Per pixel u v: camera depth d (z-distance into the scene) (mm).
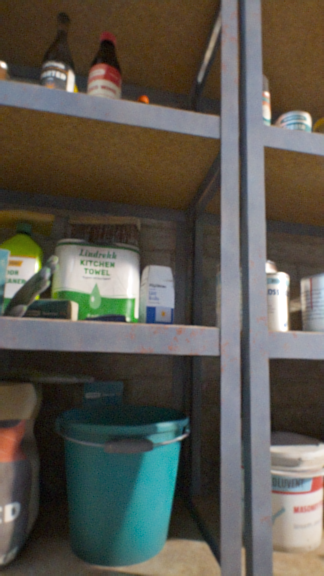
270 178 923
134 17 944
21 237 873
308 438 866
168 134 755
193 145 791
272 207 1096
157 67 1104
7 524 617
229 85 723
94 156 846
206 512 886
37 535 747
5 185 1005
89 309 862
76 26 974
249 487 599
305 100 1224
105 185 987
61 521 814
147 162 865
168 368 1048
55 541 725
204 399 1054
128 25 967
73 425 672
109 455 651
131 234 914
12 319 561
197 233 1135
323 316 743
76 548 673
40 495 922
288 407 1104
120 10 926
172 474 722
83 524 662
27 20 961
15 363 965
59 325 574
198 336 619
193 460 1009
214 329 627
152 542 675
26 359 973
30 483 679
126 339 592
